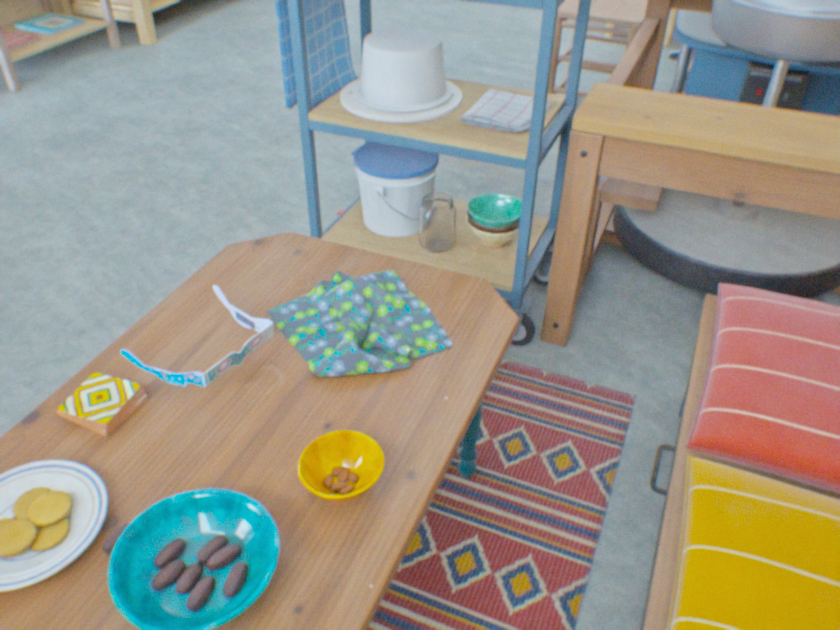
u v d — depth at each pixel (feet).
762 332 4.205
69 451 3.287
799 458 3.528
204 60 11.880
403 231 6.281
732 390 3.858
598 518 4.770
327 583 2.767
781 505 3.246
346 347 3.632
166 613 2.621
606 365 5.981
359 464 3.147
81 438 3.349
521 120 5.370
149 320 4.046
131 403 3.453
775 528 3.135
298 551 2.878
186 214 7.919
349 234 6.353
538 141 4.936
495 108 5.488
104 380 3.530
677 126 4.831
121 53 12.147
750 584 2.926
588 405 5.596
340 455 3.169
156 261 7.187
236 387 3.620
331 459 3.159
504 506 4.844
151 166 8.835
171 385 3.631
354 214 6.629
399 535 2.938
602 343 6.204
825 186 4.608
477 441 5.301
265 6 14.416
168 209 8.005
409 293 4.242
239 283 4.329
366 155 6.163
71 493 3.052
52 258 7.225
